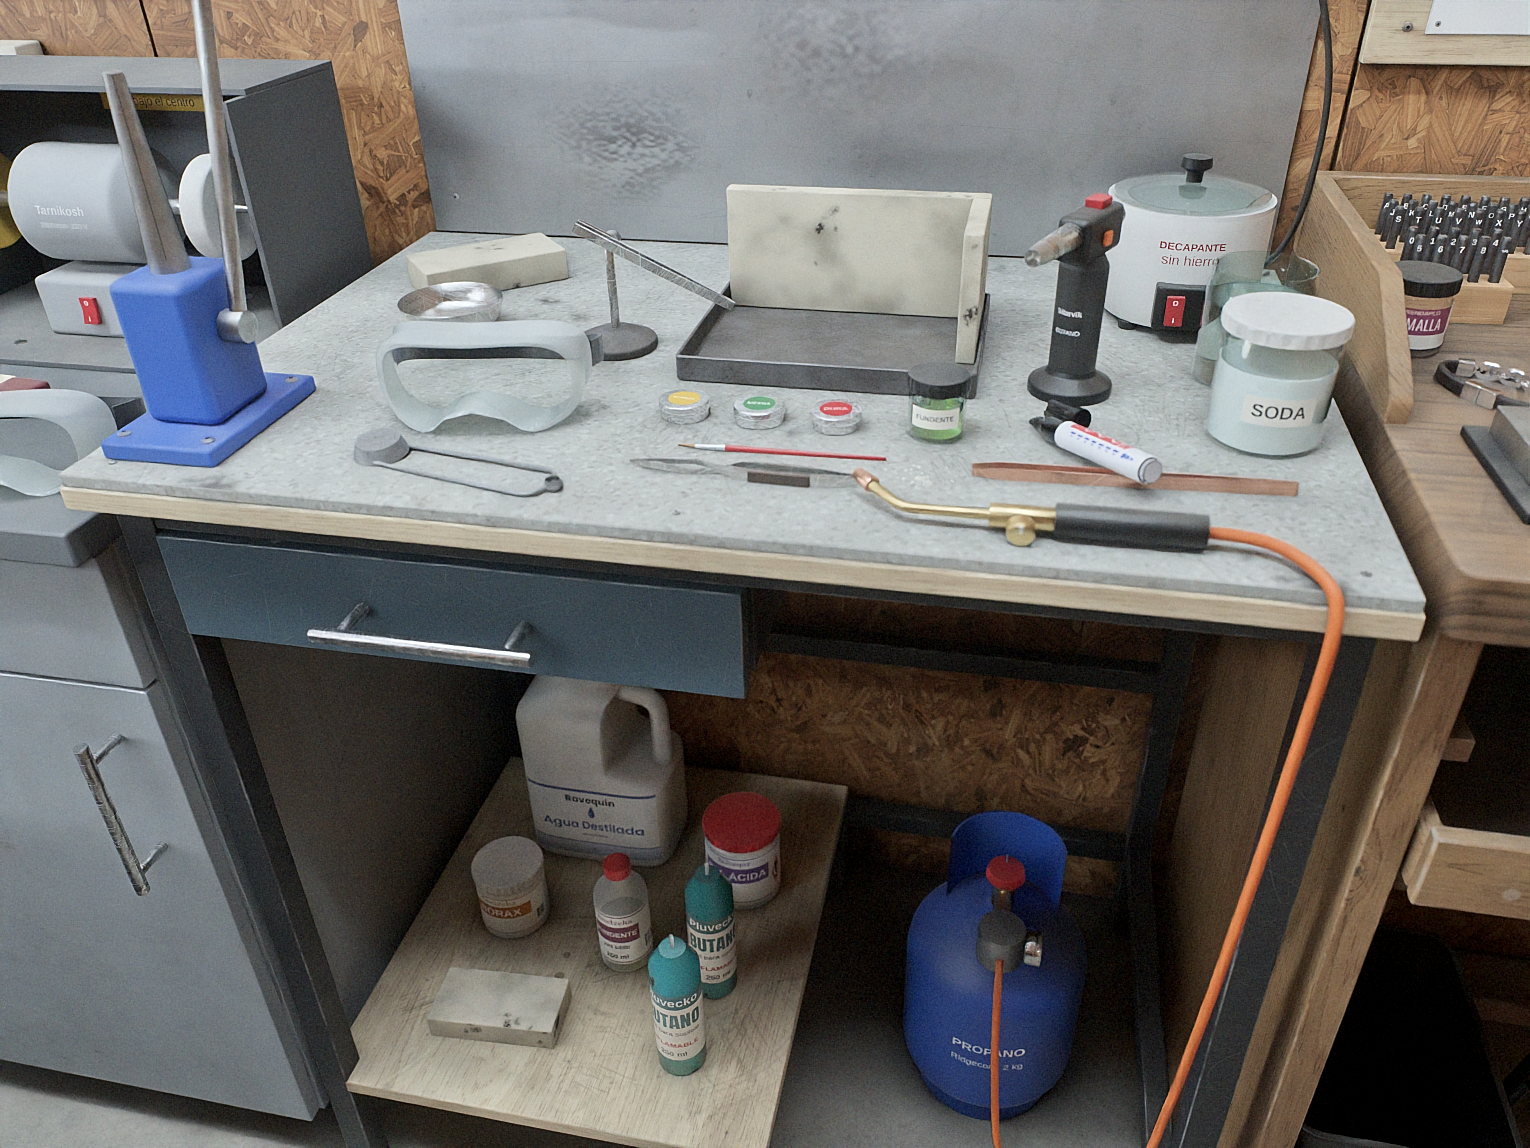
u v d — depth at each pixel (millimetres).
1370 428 842
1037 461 820
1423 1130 1227
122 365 1118
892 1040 1464
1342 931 847
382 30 1217
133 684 963
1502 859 755
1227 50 1063
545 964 1366
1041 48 1093
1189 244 958
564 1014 1300
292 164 1115
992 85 1119
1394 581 684
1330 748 766
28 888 1155
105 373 1118
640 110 1200
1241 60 1065
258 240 1080
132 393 1077
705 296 973
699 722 1635
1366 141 1084
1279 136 1091
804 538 738
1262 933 864
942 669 1439
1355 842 818
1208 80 1079
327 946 1274
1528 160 1065
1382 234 1054
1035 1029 1257
